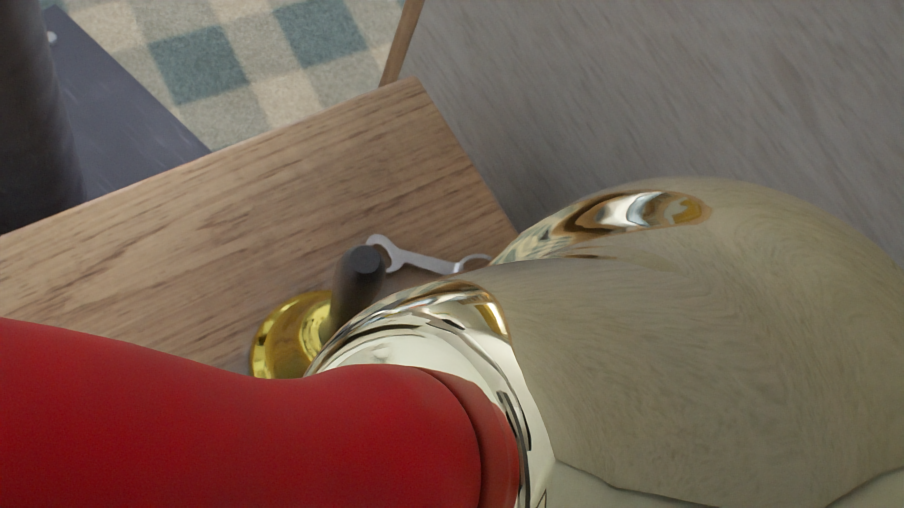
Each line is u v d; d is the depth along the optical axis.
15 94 1.015
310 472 0.092
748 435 0.136
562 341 0.121
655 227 0.184
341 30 1.605
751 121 0.466
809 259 0.174
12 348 0.069
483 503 0.113
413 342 0.122
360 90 1.570
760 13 0.432
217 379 0.087
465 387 0.117
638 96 0.531
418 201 0.556
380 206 0.549
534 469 0.111
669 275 0.157
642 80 0.522
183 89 1.497
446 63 0.703
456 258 0.548
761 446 0.138
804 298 0.167
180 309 0.500
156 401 0.077
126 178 1.408
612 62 0.538
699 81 0.485
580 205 0.205
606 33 0.531
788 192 0.465
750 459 0.135
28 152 1.125
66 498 0.066
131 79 1.469
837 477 0.152
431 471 0.106
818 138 0.435
